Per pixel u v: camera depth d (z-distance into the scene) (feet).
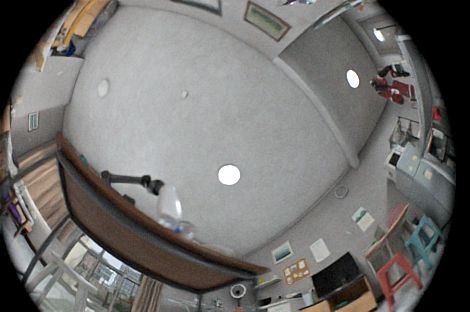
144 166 6.693
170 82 4.784
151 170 6.802
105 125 5.467
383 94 1.699
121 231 1.227
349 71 3.641
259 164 6.577
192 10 2.481
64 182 0.927
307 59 3.971
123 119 5.430
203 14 2.680
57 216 2.755
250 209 7.891
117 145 6.081
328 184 7.075
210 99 5.223
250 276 1.444
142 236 1.040
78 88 3.870
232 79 4.796
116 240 1.362
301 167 6.596
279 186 7.144
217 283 1.783
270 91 4.972
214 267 1.282
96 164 6.620
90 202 1.051
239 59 4.334
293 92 4.895
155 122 5.630
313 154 6.231
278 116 5.478
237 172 6.595
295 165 6.553
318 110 5.110
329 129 5.534
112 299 2.809
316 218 7.010
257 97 5.137
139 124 5.626
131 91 4.784
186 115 5.537
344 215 5.307
